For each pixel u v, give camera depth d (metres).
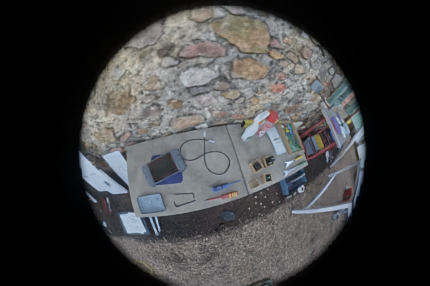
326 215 1.153
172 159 0.545
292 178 1.255
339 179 1.550
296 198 1.176
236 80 0.440
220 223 0.945
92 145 0.346
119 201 0.750
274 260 0.804
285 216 1.065
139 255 0.543
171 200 0.508
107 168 0.688
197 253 0.769
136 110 0.378
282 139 0.785
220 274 0.669
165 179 0.536
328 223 1.089
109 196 0.716
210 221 0.934
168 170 0.522
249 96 0.555
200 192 0.555
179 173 0.564
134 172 0.505
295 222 1.050
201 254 0.769
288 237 0.959
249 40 0.237
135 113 0.389
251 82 0.460
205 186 0.571
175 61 0.265
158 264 0.570
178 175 0.559
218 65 0.348
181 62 0.283
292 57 0.305
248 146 0.702
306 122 1.174
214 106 0.567
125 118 0.378
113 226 0.577
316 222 1.085
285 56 0.316
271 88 0.514
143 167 0.493
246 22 0.164
